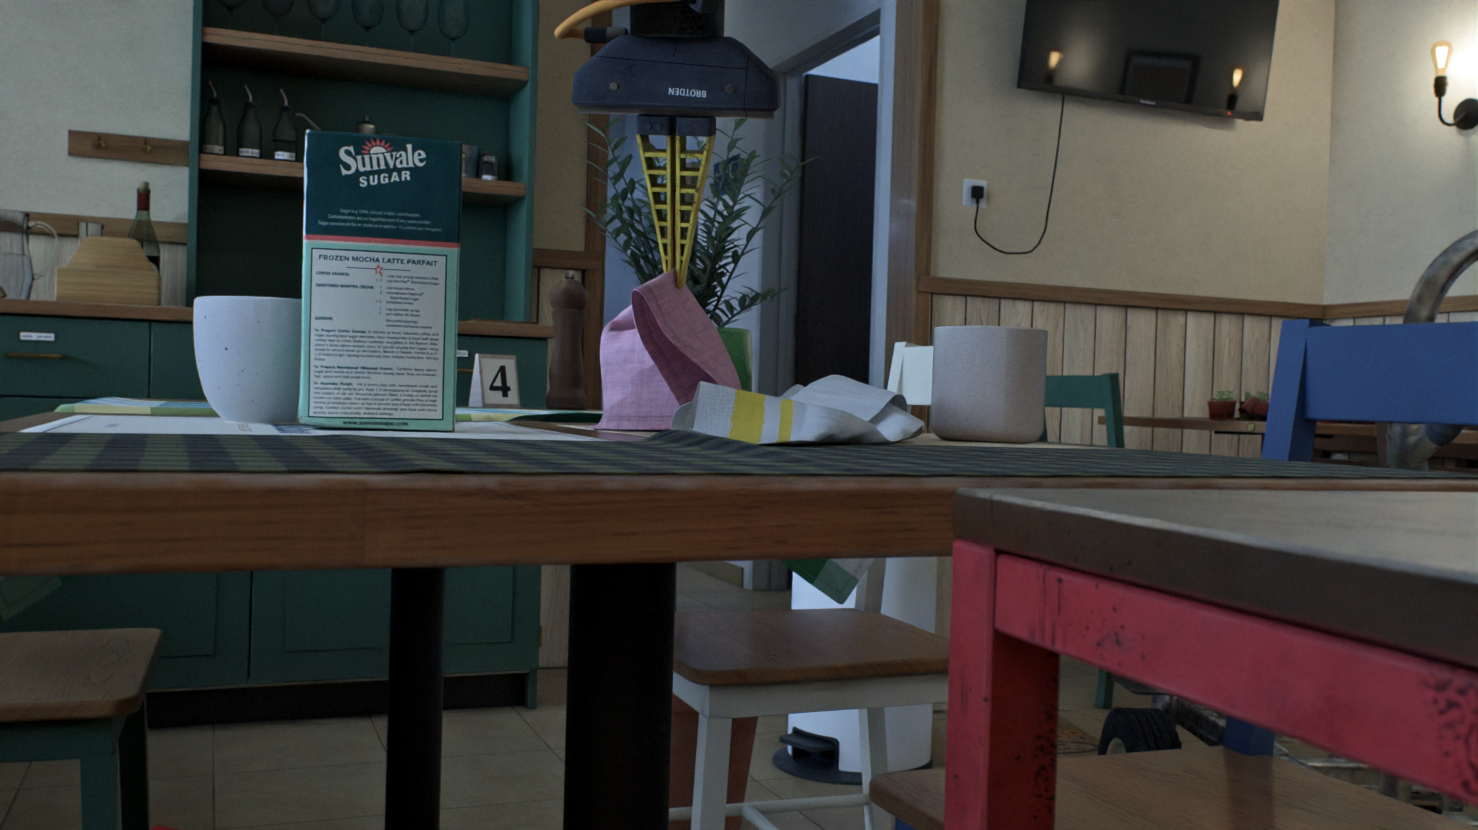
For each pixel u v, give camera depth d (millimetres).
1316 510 359
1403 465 1434
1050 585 355
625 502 422
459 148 780
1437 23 4201
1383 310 4347
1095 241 4229
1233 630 284
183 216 3206
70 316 2720
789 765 2680
